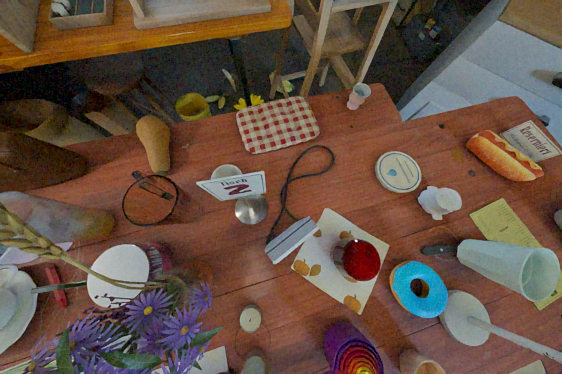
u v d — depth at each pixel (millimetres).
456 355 308
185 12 512
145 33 506
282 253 215
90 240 338
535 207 396
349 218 372
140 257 268
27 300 300
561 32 561
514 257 270
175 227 352
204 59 1497
